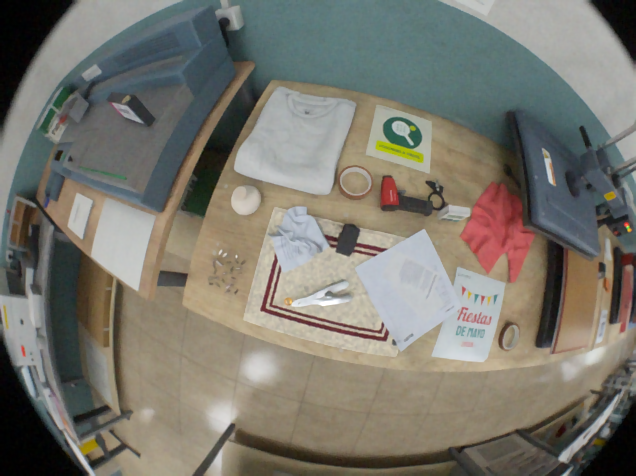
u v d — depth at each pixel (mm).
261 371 1193
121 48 271
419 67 511
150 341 1173
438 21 333
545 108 402
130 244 448
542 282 559
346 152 626
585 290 429
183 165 500
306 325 521
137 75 347
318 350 512
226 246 559
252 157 561
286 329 517
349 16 396
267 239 563
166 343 1184
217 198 587
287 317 524
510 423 1047
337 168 614
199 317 1247
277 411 1129
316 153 588
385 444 1074
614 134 227
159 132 366
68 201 468
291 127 620
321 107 650
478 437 1042
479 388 1169
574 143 427
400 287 546
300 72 647
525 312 537
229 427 1010
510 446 779
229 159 614
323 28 451
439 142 650
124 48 275
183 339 1204
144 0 212
